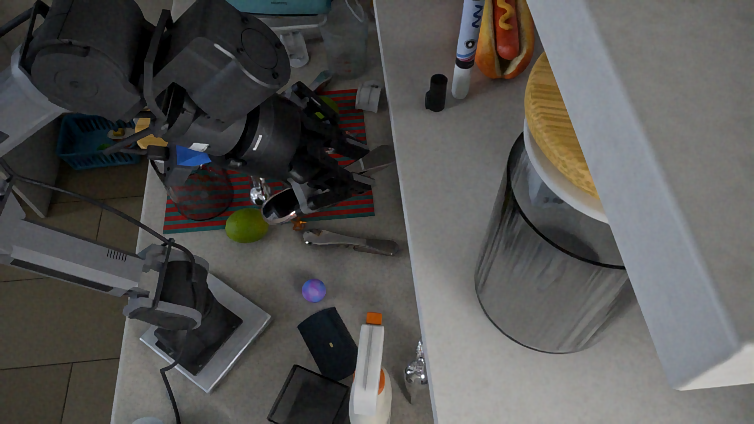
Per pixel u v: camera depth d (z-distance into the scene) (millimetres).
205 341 790
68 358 1736
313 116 571
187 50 359
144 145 787
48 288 1863
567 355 366
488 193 434
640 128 79
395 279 880
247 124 457
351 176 549
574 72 98
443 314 382
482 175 443
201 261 727
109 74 359
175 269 706
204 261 732
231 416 772
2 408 1657
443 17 544
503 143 461
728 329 63
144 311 665
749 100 81
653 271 78
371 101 1045
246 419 769
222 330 805
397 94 491
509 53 456
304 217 939
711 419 344
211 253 907
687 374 72
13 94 391
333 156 1007
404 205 433
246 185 975
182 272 705
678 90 82
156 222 939
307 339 826
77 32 350
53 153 2098
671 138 77
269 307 856
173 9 1233
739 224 70
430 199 432
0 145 432
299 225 905
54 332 1781
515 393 353
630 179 82
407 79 500
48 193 2039
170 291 690
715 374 70
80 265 621
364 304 858
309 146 505
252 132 445
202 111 405
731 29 89
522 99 486
